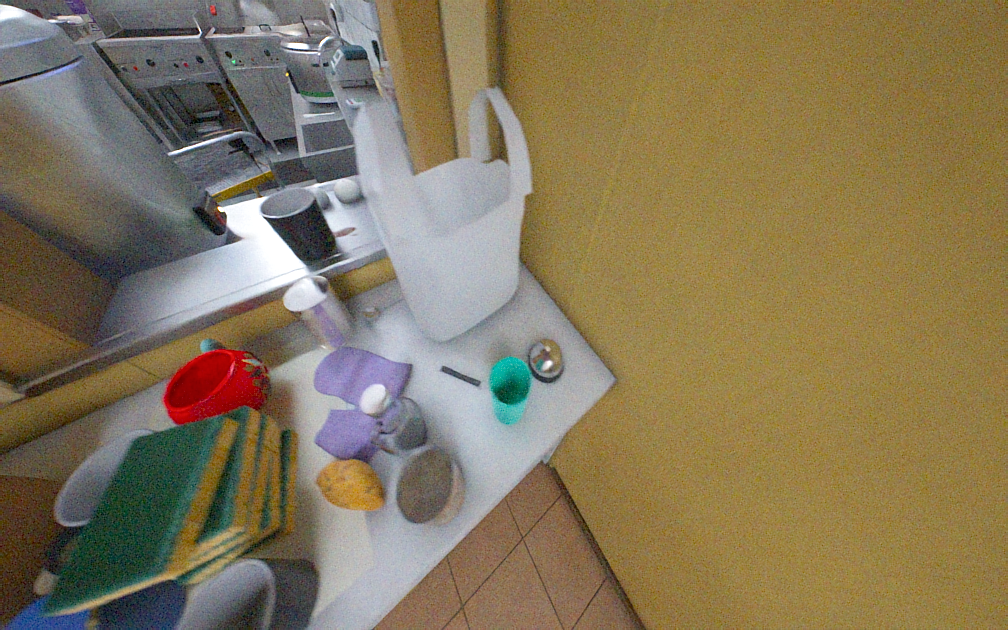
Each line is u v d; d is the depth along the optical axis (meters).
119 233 0.435
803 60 0.179
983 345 0.156
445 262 0.379
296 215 0.413
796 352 0.243
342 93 1.090
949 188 0.149
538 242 0.583
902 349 0.186
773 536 0.332
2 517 0.259
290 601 0.253
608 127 0.331
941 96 0.141
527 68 0.419
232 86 2.514
